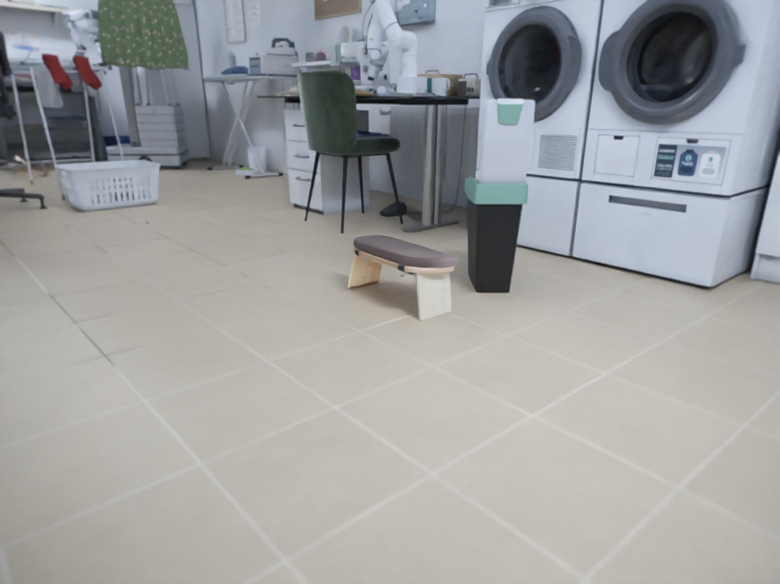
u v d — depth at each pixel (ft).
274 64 15.220
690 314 6.383
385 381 4.812
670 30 7.992
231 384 4.752
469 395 4.594
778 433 4.122
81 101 20.671
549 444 3.950
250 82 18.731
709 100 6.612
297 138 11.807
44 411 4.347
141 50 12.343
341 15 14.452
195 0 20.408
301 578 2.846
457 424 4.183
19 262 8.225
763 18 6.145
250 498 3.402
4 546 3.064
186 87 20.935
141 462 3.740
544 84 9.924
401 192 14.204
